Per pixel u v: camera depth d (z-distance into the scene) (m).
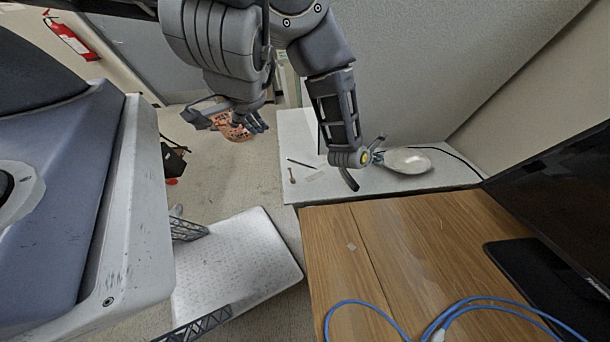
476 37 0.342
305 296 0.901
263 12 0.131
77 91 0.220
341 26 0.304
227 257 0.913
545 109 0.402
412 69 0.389
